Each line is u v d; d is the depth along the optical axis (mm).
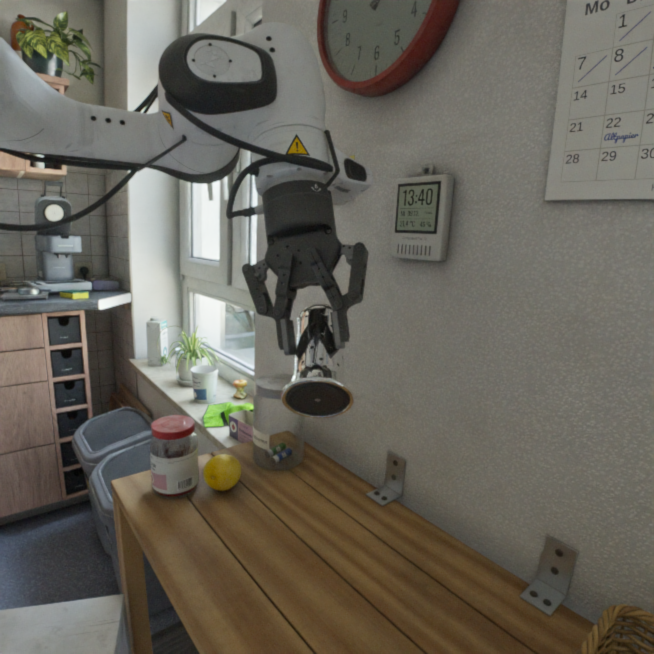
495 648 441
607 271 450
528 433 538
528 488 545
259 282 452
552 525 523
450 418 631
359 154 721
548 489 524
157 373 1778
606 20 413
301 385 397
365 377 766
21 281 1873
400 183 632
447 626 469
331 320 425
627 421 448
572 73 446
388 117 663
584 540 493
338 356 431
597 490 478
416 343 667
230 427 1251
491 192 545
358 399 786
